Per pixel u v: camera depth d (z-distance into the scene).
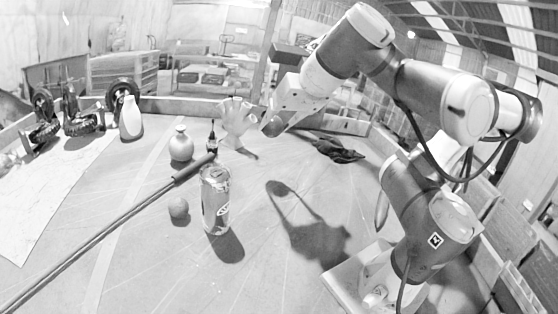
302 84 0.288
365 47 0.188
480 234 0.341
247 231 0.368
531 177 1.170
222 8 5.958
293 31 6.993
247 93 3.969
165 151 0.524
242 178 0.508
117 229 0.263
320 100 0.333
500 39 2.721
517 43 2.127
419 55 7.933
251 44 6.935
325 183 0.567
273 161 0.610
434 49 6.795
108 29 2.276
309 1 6.446
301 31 7.036
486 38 3.295
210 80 3.237
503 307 0.155
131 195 0.347
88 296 0.128
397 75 0.194
